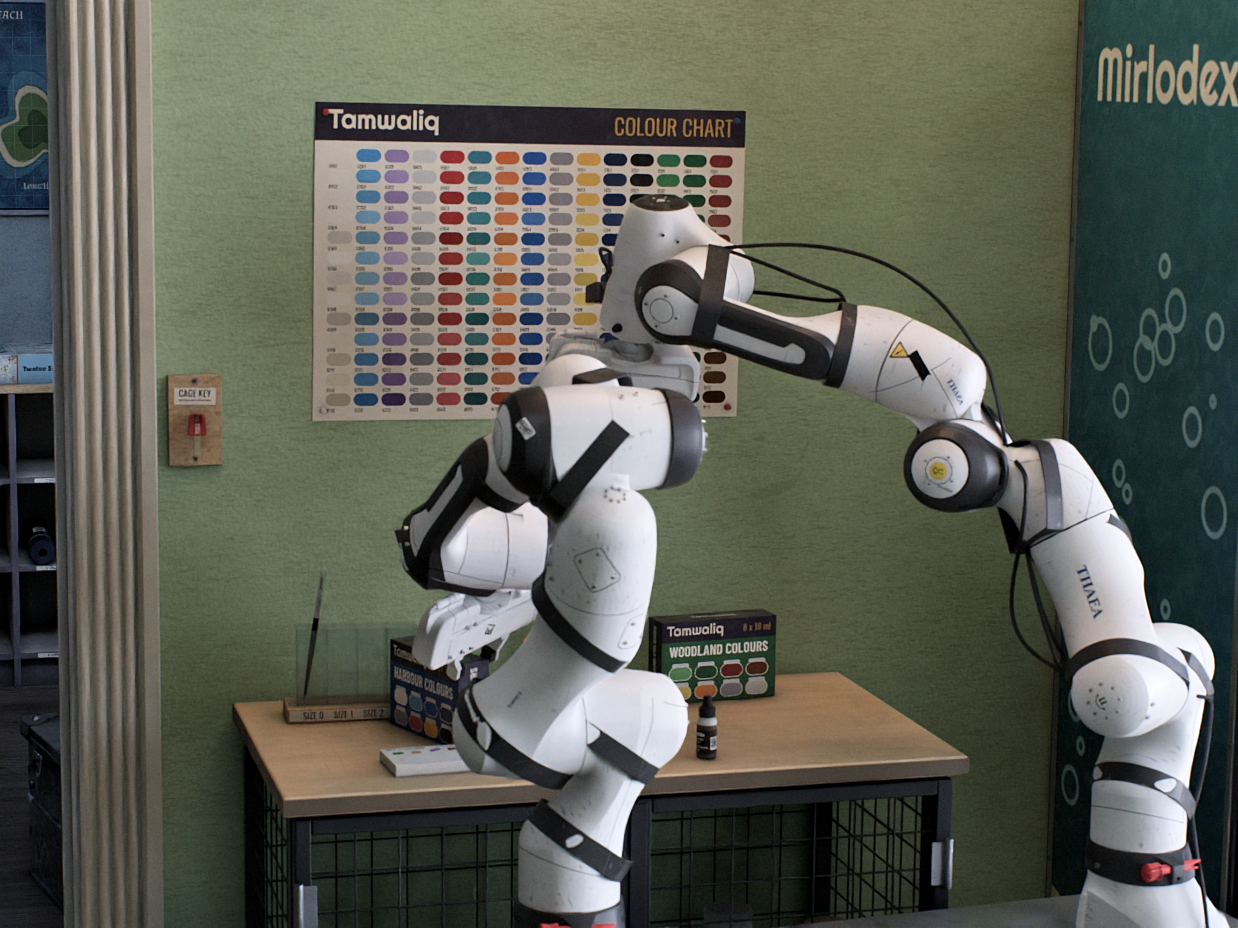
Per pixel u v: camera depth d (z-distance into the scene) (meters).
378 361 3.508
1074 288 3.714
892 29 3.630
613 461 2.671
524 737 2.755
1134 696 2.953
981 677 3.812
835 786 3.261
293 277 3.464
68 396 3.410
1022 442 3.117
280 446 3.493
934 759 3.277
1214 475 3.333
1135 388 3.539
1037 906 3.294
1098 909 3.067
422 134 3.479
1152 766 3.054
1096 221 3.640
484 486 2.885
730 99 3.584
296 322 3.474
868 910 3.308
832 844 3.789
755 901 3.770
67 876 3.582
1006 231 3.719
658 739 2.813
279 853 3.575
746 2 3.570
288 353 3.477
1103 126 3.610
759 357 3.141
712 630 3.536
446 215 3.503
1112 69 3.579
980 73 3.674
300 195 3.450
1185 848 3.071
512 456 2.658
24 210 7.633
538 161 3.525
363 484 3.530
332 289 3.478
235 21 3.395
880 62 3.633
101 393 3.412
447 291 3.519
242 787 3.548
